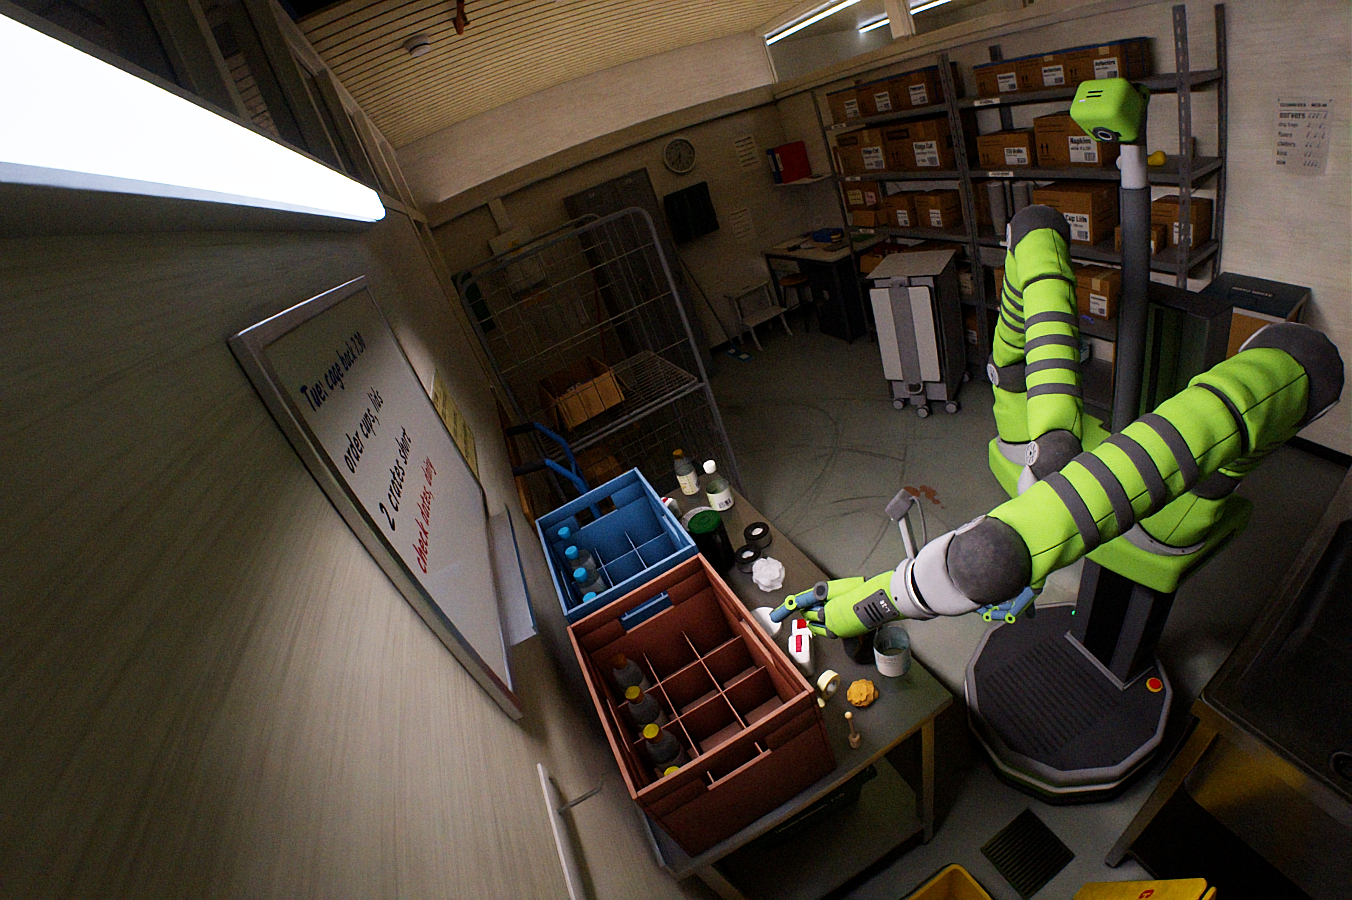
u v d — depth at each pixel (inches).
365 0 48.43
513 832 16.62
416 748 14.10
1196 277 79.73
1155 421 14.91
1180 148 59.86
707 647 46.19
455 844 12.86
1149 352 34.59
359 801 10.25
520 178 153.45
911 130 110.06
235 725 7.99
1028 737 50.32
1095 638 52.52
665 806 28.05
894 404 130.53
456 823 13.62
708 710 38.00
